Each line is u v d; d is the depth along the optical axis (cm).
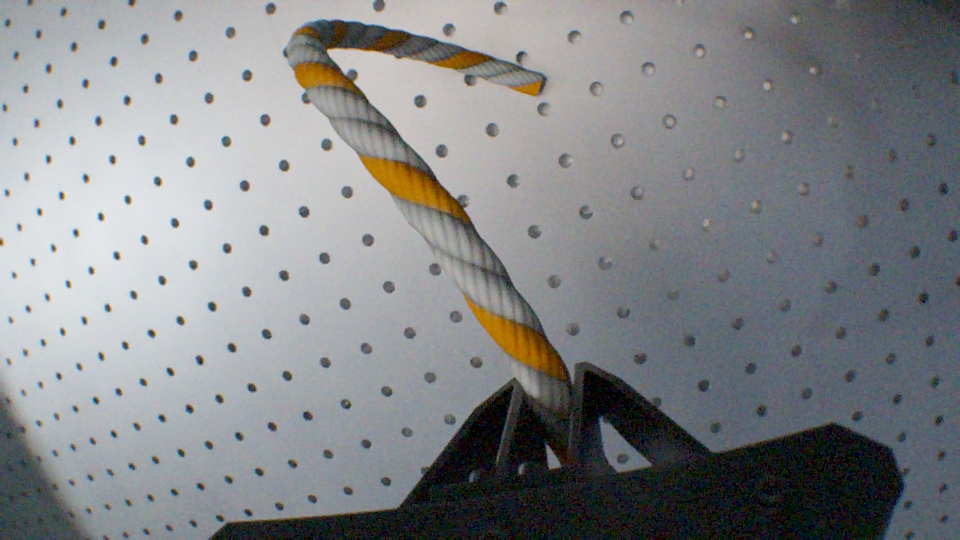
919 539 31.9
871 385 30.2
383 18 29.8
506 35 29.2
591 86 30.3
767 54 27.3
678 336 31.4
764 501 7.7
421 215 14.3
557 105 29.6
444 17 29.4
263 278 34.4
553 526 8.8
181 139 33.2
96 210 35.3
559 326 32.3
